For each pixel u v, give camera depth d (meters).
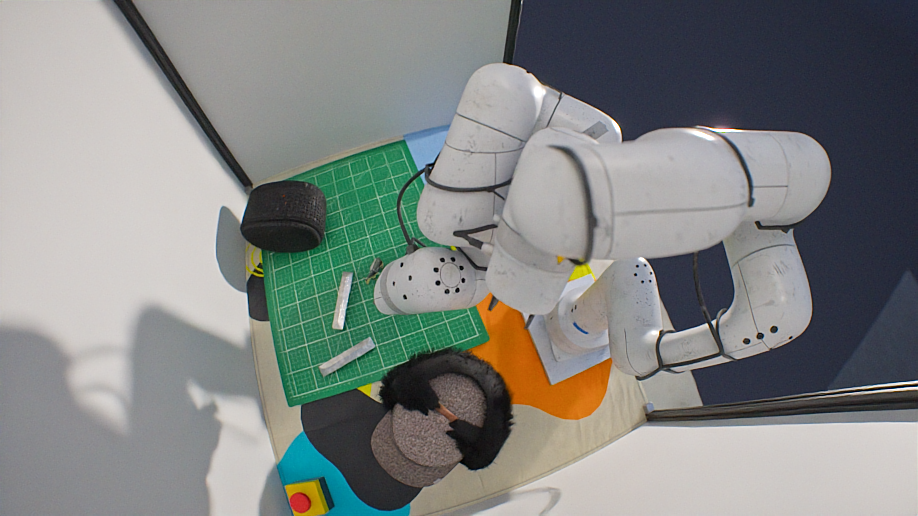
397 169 0.817
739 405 0.330
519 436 0.567
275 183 0.632
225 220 0.631
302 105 0.658
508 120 0.269
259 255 0.708
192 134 0.512
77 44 0.205
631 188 0.160
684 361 0.279
